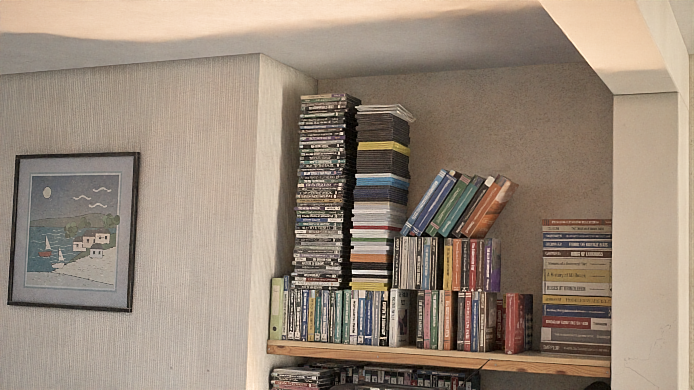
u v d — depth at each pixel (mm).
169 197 3504
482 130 3507
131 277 3522
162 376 3439
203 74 3494
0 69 3828
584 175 3332
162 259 3490
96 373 3566
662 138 2895
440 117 3583
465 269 3160
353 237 3355
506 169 3454
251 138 3378
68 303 3648
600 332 3088
